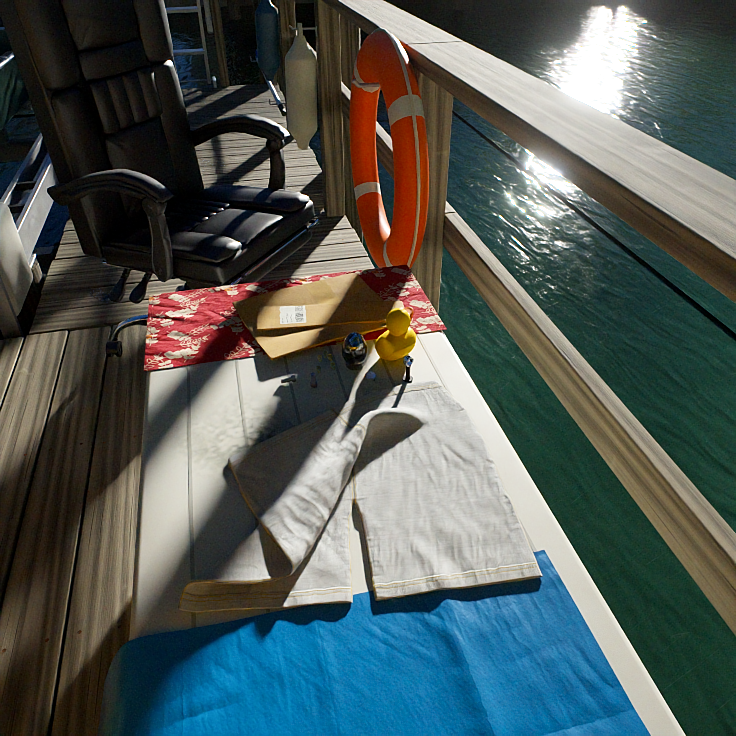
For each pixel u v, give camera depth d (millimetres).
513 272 3747
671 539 909
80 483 1663
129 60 1744
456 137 5831
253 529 840
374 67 1402
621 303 3459
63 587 1412
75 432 1822
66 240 2840
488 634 717
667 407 2758
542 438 2606
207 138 2044
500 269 1416
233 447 965
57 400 1938
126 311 2349
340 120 2773
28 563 1463
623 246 4017
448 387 1079
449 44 1397
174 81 1919
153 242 1629
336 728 635
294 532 807
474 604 747
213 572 758
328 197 2965
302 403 1047
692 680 1798
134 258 1759
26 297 2539
